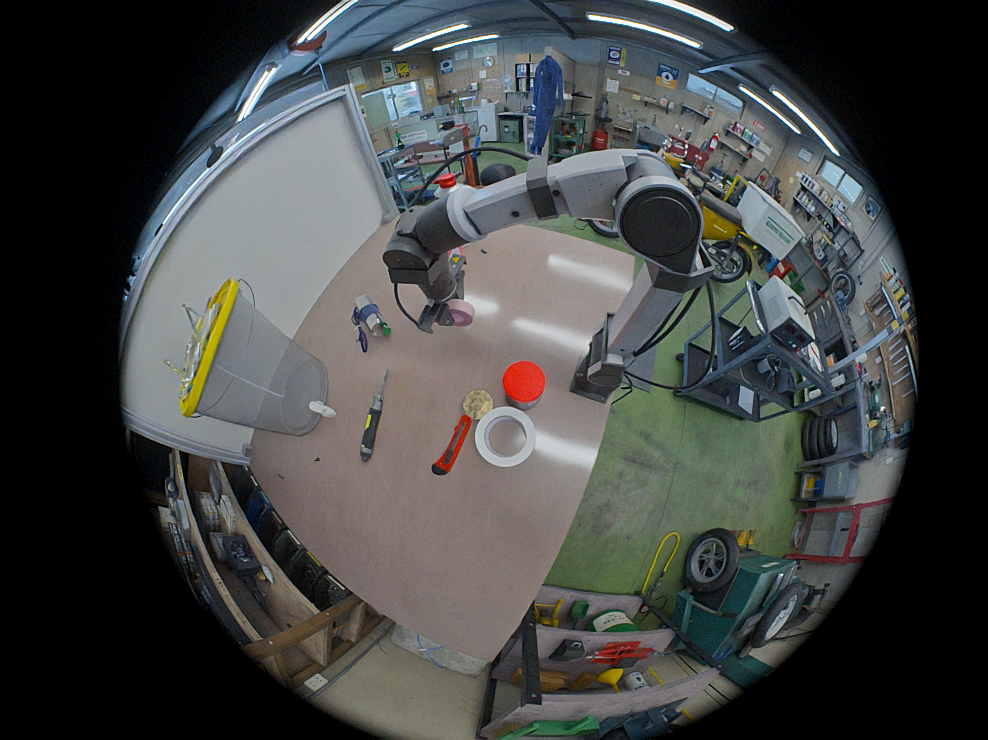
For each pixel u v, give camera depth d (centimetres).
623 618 56.8
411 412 47.4
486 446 40.9
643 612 65.9
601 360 32.6
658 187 9.0
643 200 10.2
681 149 208.0
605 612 65.6
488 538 36.7
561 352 52.3
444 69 184.5
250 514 32.4
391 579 31.0
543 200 14.1
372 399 47.5
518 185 14.0
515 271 62.7
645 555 86.6
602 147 286.3
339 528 35.0
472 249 67.5
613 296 58.7
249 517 31.4
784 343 51.0
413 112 204.0
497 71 192.5
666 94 143.5
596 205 13.1
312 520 34.6
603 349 31.9
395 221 79.5
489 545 36.1
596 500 103.4
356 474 41.2
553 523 37.8
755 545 69.5
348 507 37.6
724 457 104.6
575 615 66.4
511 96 248.1
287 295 50.2
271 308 45.1
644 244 12.9
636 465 109.5
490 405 46.0
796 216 116.7
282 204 33.2
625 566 85.2
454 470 42.5
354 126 37.1
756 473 95.1
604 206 13.0
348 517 36.6
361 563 31.8
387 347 54.1
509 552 35.4
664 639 31.7
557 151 266.5
